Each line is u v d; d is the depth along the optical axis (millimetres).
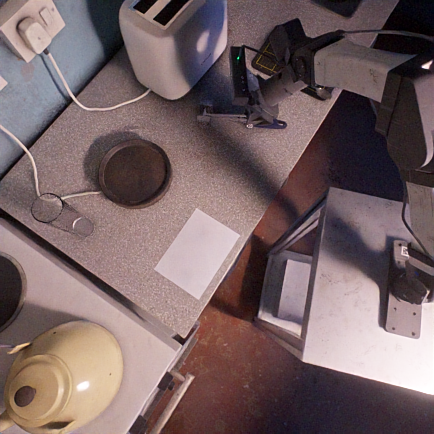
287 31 551
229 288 1537
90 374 496
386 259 641
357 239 652
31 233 828
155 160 725
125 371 603
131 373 602
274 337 893
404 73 351
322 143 1764
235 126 769
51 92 731
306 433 1364
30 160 741
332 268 635
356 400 1401
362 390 1412
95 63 802
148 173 716
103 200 714
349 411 1388
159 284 662
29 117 716
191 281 663
